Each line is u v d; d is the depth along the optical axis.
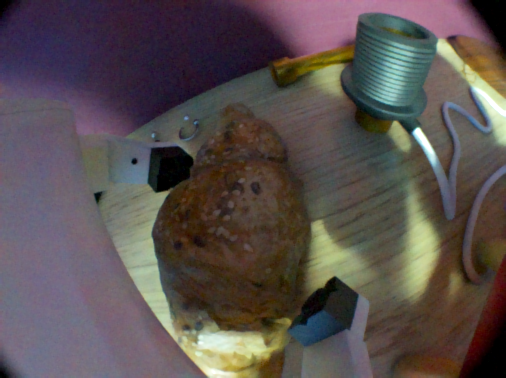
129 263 0.107
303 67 0.117
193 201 0.054
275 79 0.131
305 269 0.077
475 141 0.061
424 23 0.096
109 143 0.061
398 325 0.050
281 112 0.120
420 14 0.087
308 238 0.061
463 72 0.079
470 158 0.061
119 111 0.151
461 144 0.066
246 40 0.126
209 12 0.099
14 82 0.070
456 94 0.077
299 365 0.057
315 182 0.093
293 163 0.101
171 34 0.107
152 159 0.071
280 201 0.054
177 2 0.086
